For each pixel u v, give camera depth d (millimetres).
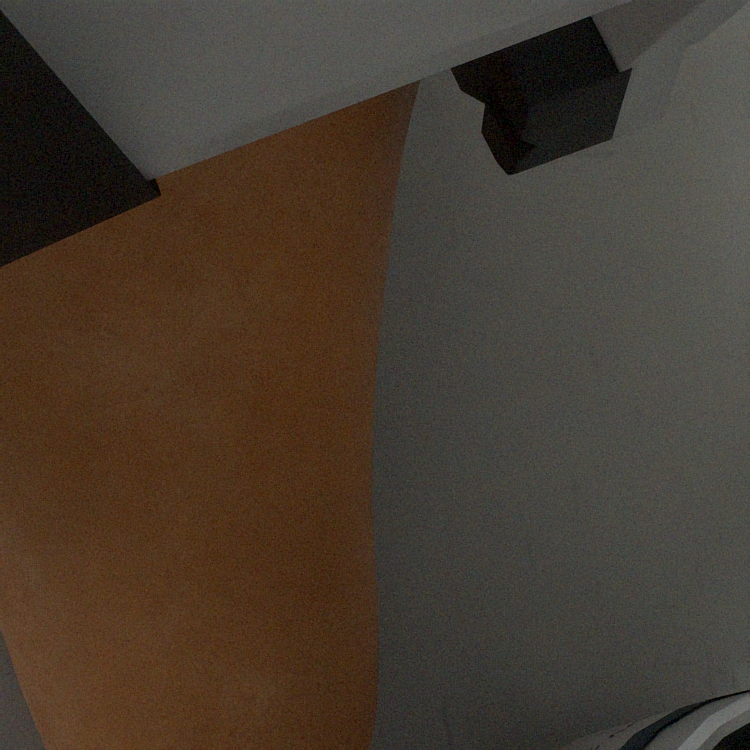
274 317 183
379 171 191
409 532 227
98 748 190
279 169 180
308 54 133
